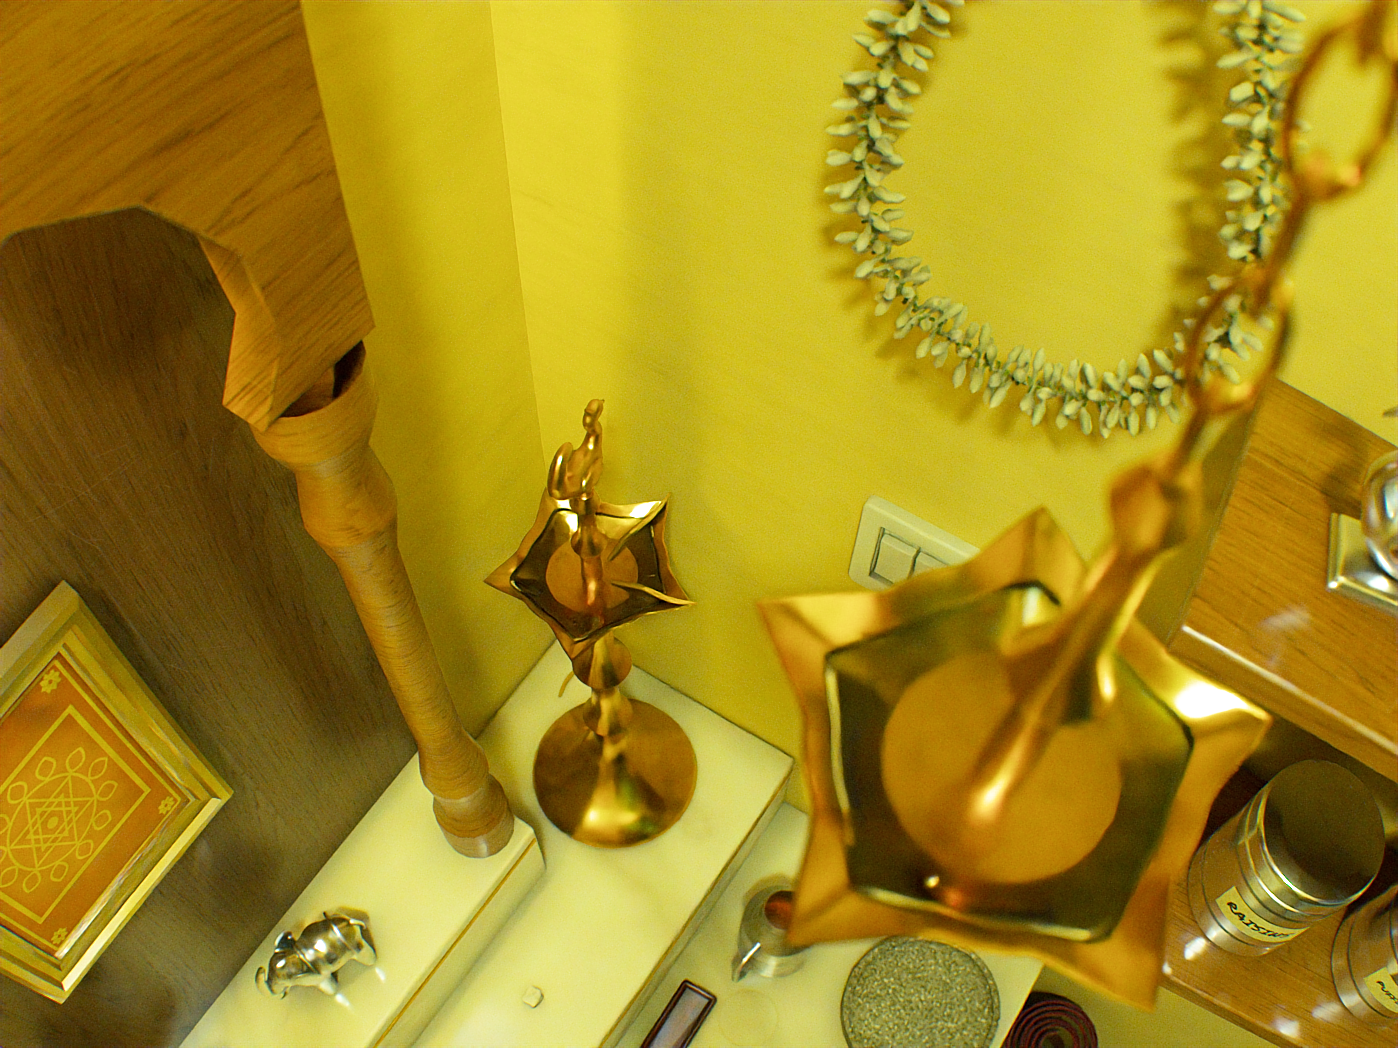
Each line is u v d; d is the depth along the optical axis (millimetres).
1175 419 462
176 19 295
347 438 467
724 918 1078
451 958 872
